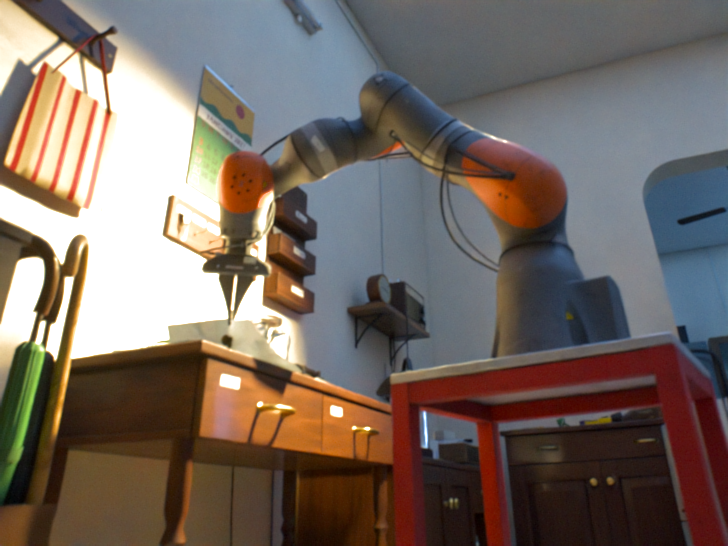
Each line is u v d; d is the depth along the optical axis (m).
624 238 3.619
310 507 1.969
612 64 4.177
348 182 3.041
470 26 3.841
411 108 1.369
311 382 1.463
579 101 4.146
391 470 1.924
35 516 0.906
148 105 1.748
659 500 2.659
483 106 4.431
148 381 1.163
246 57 2.339
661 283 3.430
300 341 2.272
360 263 2.968
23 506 0.893
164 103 1.817
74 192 1.381
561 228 1.247
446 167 1.295
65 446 1.176
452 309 3.827
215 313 1.835
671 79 3.960
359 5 3.654
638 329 3.369
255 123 2.294
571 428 2.906
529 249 1.194
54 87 1.387
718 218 6.564
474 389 0.980
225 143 2.062
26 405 0.925
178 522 1.016
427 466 2.027
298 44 2.824
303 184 2.563
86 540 1.266
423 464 1.998
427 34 3.892
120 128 1.623
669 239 7.047
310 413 1.441
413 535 0.939
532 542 2.777
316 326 2.413
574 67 4.235
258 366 1.271
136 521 1.397
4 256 0.875
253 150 2.238
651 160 3.769
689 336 6.931
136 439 1.115
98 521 1.302
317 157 1.398
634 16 3.810
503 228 1.256
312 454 1.448
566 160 3.986
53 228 1.359
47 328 1.012
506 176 1.161
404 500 0.969
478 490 2.525
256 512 1.819
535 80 4.350
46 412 0.969
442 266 3.984
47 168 1.328
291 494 1.886
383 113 1.394
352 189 3.072
